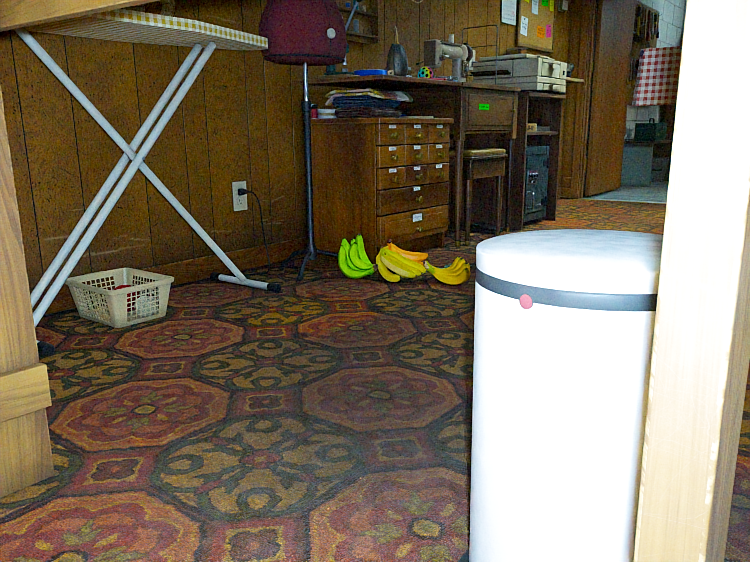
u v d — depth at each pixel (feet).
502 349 2.185
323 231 9.319
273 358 5.319
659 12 20.880
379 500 3.275
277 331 6.031
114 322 6.157
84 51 6.636
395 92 8.915
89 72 6.705
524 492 2.202
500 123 10.802
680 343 1.153
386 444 3.854
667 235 1.132
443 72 11.963
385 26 10.439
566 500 2.120
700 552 1.205
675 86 5.145
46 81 6.380
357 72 9.448
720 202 1.073
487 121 10.440
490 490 2.340
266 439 3.930
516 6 13.865
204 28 6.222
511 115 11.080
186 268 7.937
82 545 2.949
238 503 3.261
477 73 12.032
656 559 1.258
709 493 1.176
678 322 1.149
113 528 3.070
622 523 2.096
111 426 4.125
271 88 8.692
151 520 3.129
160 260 7.675
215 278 8.030
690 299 1.129
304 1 7.456
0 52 6.024
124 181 6.212
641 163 20.141
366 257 8.201
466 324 6.197
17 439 3.357
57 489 3.410
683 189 1.103
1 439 3.293
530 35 14.473
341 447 3.822
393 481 3.450
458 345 5.599
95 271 7.045
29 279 6.501
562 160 17.000
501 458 2.261
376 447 3.819
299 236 9.501
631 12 17.976
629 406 2.008
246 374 4.976
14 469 3.366
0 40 6.012
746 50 1.012
